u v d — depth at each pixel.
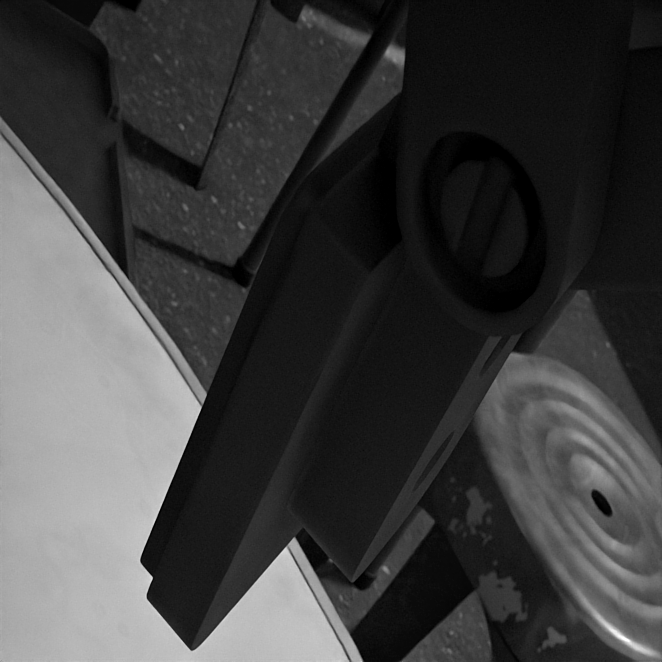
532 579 1.167
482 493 1.194
